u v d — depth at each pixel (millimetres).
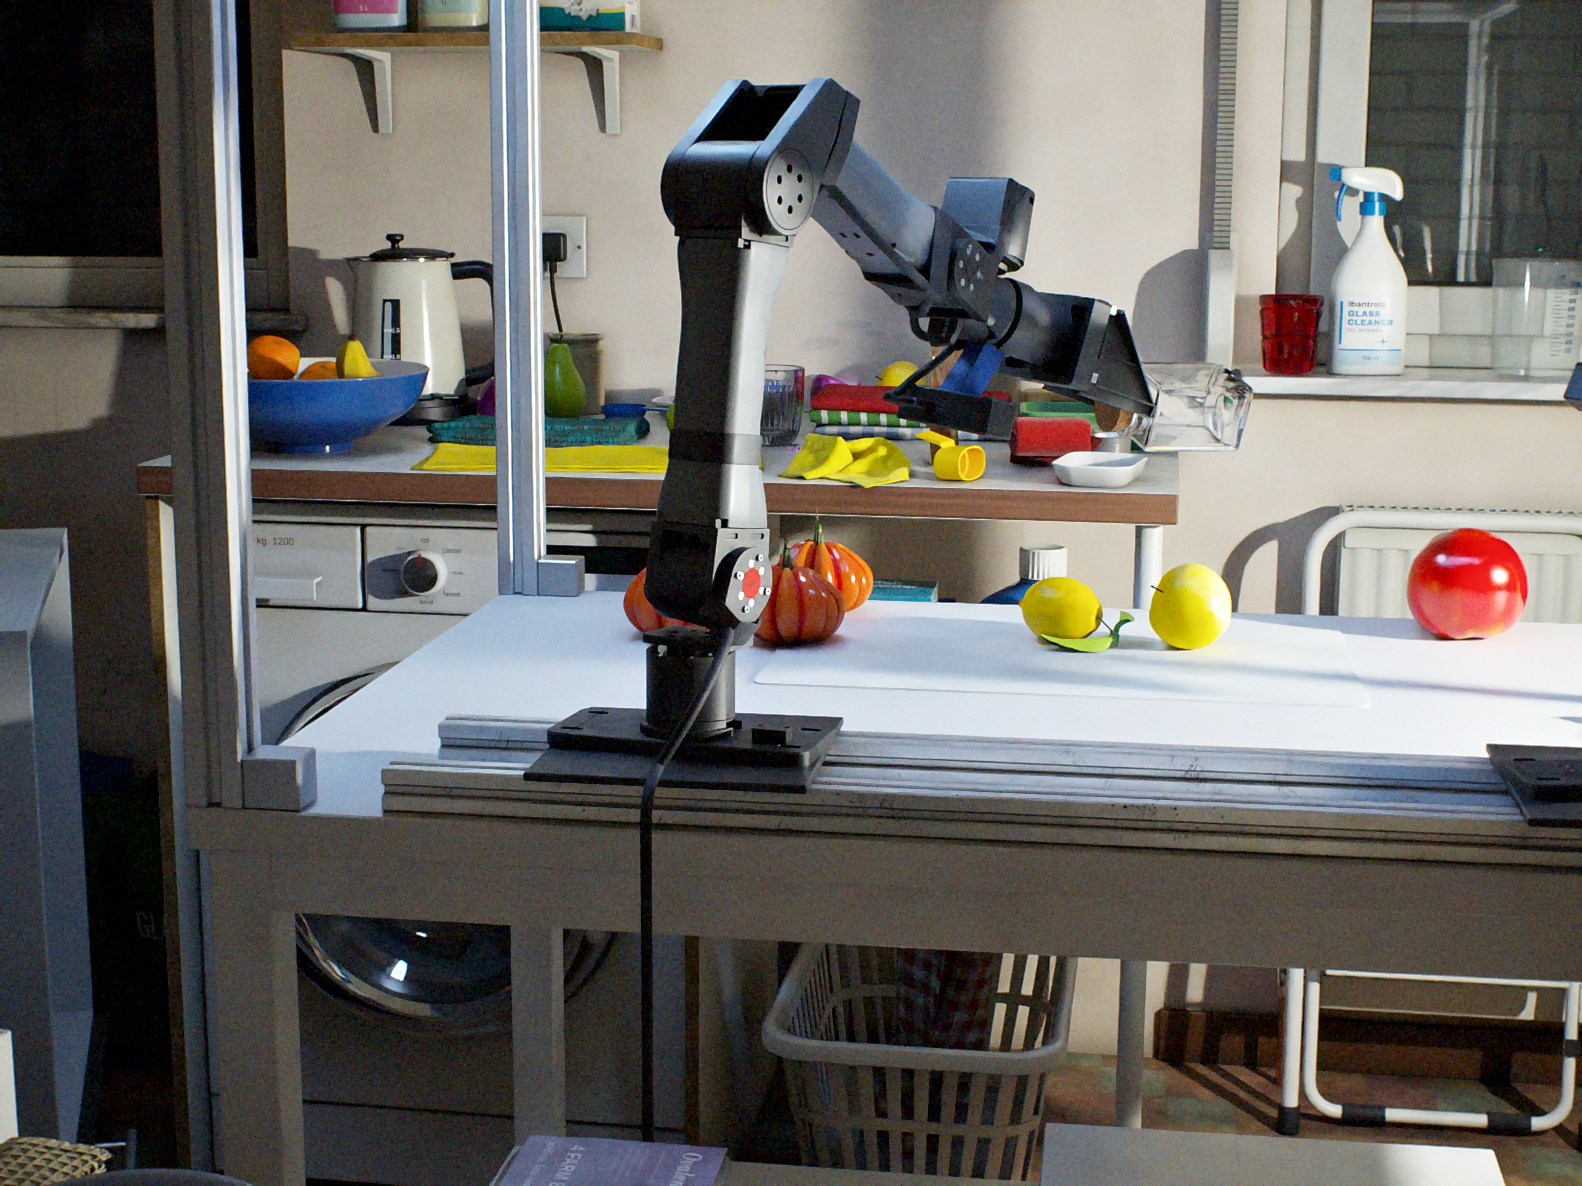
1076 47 3022
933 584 2697
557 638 2106
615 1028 2712
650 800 1449
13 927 2137
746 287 1538
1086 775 1603
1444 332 3056
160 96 1470
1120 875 1467
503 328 2260
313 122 3208
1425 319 3057
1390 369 2966
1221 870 1457
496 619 2190
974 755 1611
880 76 3070
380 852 1542
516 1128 2399
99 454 3350
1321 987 3079
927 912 1502
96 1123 2461
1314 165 3067
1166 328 3069
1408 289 3053
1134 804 1470
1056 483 2491
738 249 1530
